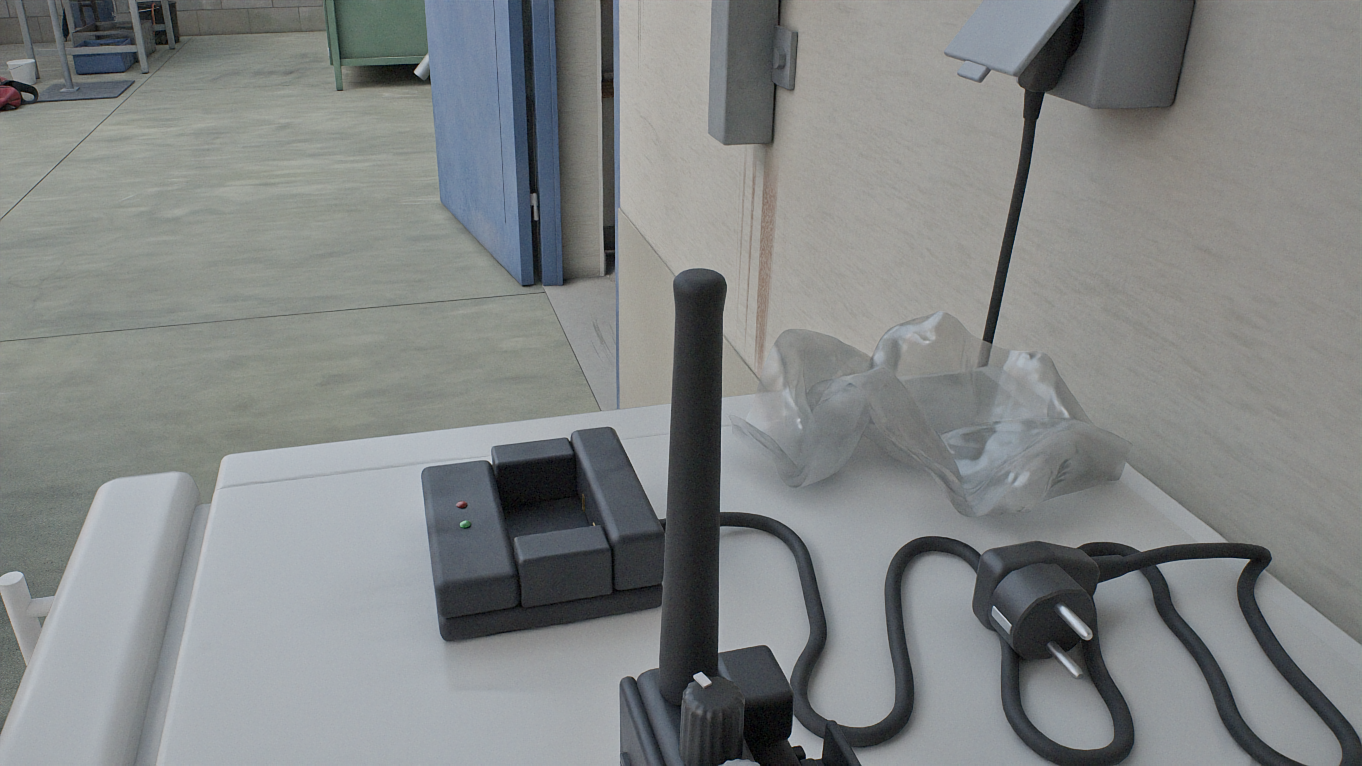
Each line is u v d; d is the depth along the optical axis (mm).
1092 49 546
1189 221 566
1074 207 663
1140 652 409
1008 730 370
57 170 4319
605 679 393
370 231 3583
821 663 402
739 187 1293
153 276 3158
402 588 441
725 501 507
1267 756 351
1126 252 619
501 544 420
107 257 3314
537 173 2985
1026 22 544
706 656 204
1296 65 485
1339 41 460
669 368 1715
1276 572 531
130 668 400
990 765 355
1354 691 388
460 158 3489
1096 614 423
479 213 3397
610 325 2851
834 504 506
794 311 1159
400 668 396
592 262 3179
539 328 2825
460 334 2780
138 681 397
